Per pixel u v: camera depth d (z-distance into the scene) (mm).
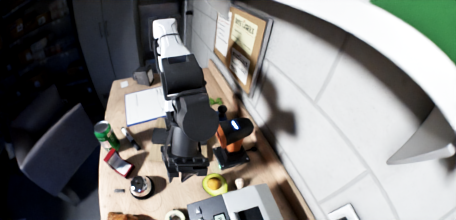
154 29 383
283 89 448
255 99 602
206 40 1013
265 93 536
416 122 128
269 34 450
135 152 529
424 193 91
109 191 405
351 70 243
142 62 1879
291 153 455
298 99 399
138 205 397
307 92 366
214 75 923
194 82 298
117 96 730
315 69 328
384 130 191
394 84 164
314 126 360
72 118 836
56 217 745
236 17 569
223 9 596
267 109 541
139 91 770
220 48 773
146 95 751
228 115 721
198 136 244
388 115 182
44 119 898
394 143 171
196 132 241
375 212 189
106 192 400
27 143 601
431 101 98
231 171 528
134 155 520
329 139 320
